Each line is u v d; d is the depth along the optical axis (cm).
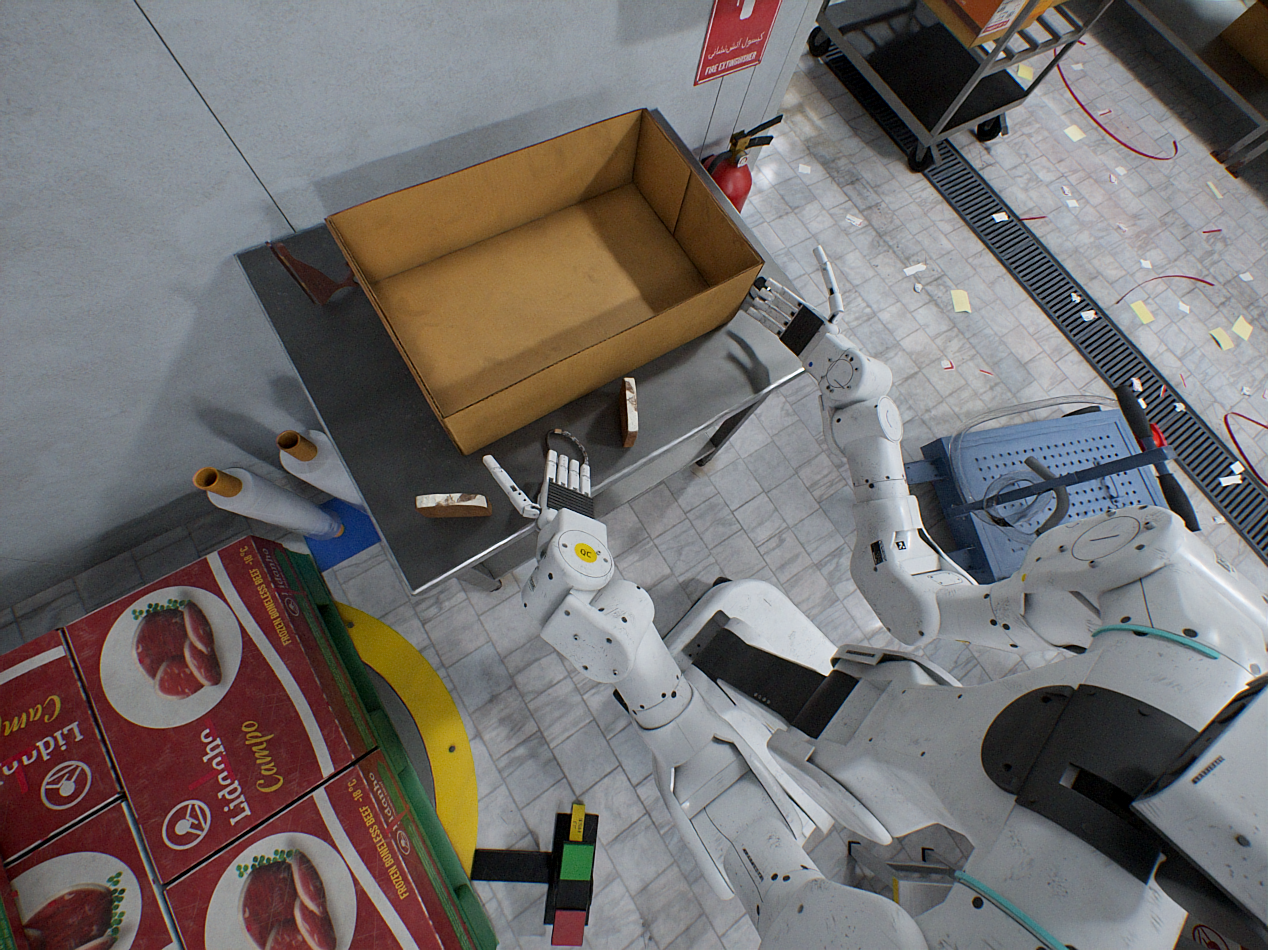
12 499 108.5
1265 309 247.7
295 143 79.8
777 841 53.5
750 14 106.7
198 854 103.7
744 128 138.2
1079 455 184.0
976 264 229.2
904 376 205.1
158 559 147.9
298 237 91.4
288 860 105.5
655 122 90.0
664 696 57.9
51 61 58.3
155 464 123.3
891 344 209.0
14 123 60.9
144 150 70.1
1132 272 242.1
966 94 201.8
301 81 73.3
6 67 56.9
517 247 96.9
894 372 205.0
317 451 111.6
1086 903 31.2
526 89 93.5
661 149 91.6
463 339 89.6
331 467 113.3
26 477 105.6
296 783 109.6
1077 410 200.6
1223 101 295.8
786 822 56.7
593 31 91.2
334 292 89.2
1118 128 273.9
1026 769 38.0
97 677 110.1
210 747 109.3
